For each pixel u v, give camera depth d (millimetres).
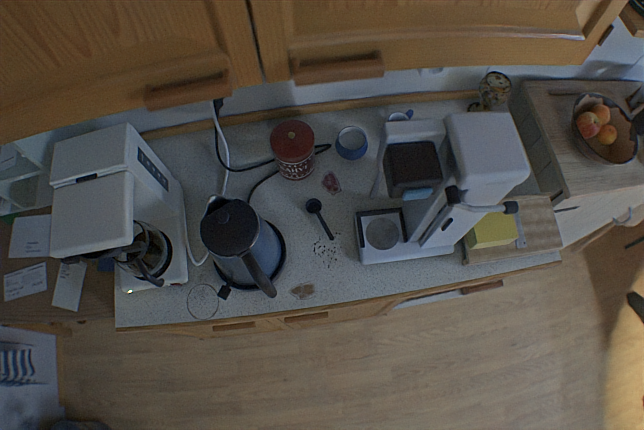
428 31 428
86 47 348
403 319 1731
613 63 978
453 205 589
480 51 464
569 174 910
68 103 419
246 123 1046
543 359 1648
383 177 988
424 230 815
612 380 1589
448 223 694
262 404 1589
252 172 992
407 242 896
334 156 1009
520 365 1642
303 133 883
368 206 959
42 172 681
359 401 1599
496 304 1751
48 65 352
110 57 377
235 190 973
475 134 540
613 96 1005
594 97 907
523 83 1019
